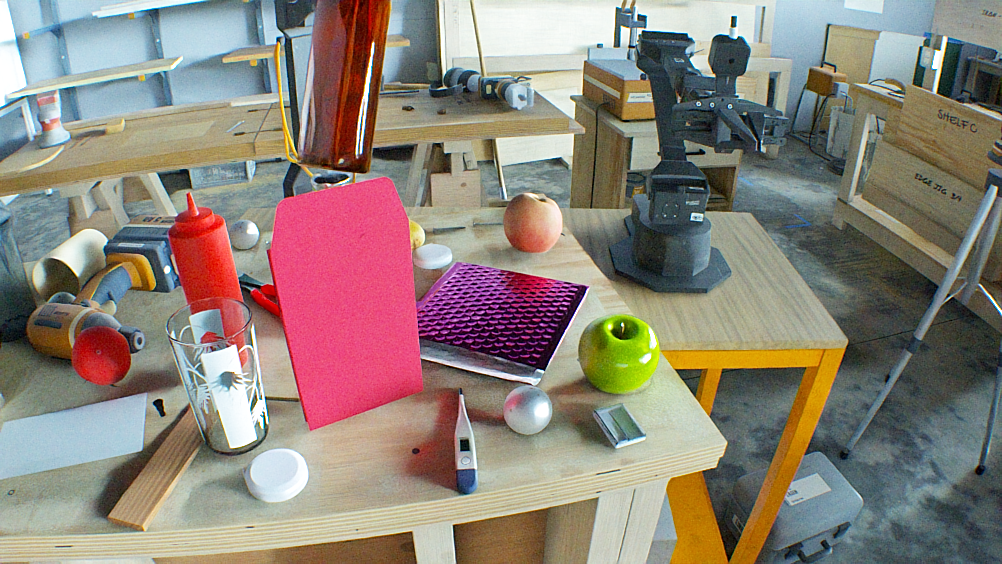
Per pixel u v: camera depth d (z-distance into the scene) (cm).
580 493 50.5
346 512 45.1
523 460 50.1
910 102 246.5
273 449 50.7
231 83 384.0
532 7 389.7
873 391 196.5
